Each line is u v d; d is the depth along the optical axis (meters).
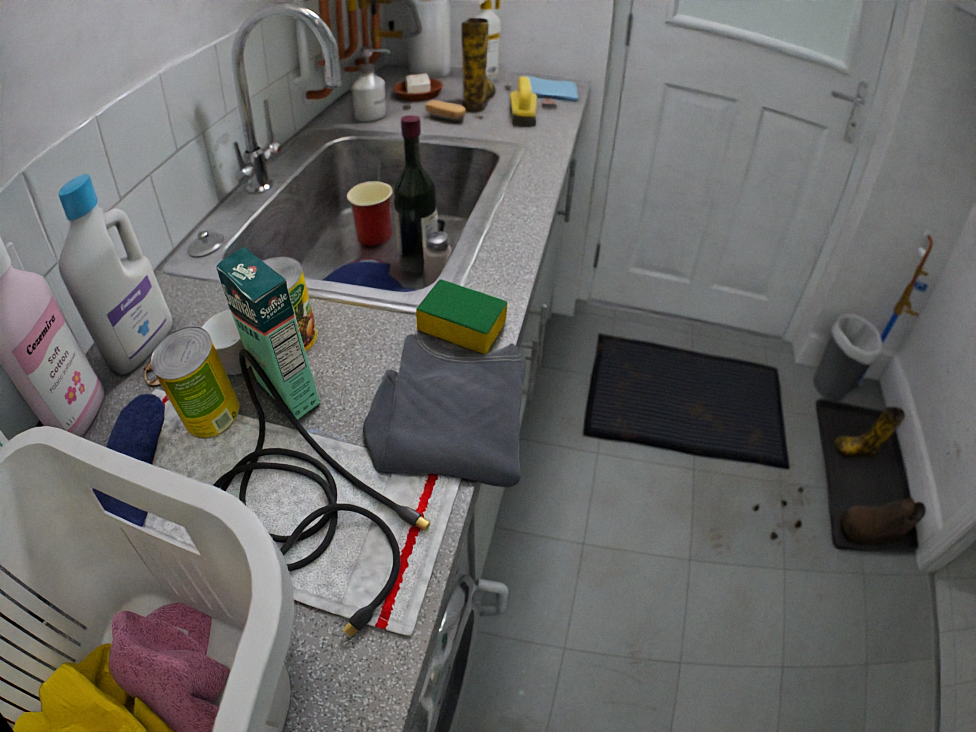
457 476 0.543
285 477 0.534
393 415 0.572
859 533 1.374
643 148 1.638
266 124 0.909
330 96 1.227
